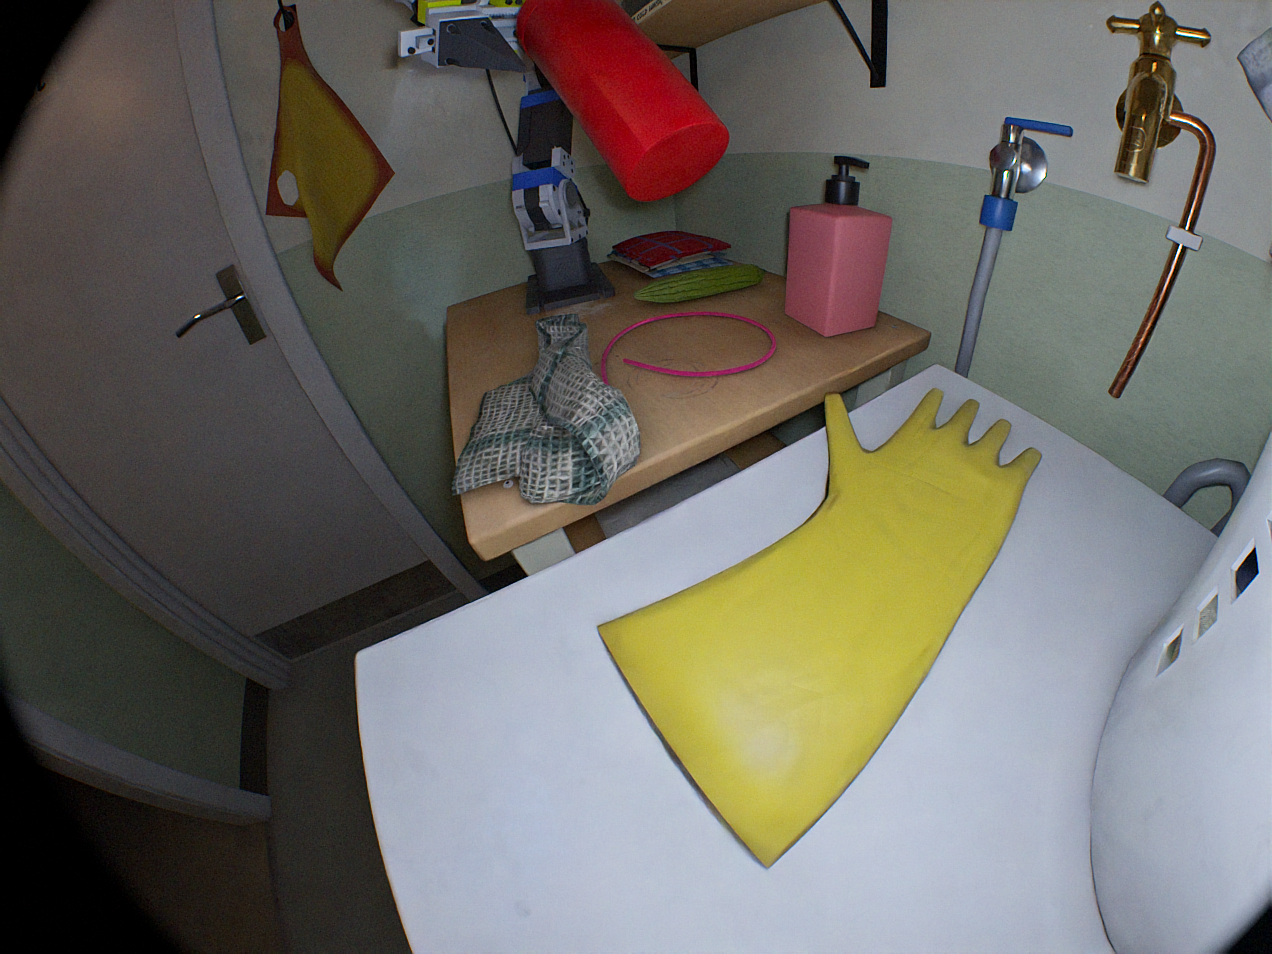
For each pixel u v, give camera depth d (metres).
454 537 0.841
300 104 0.261
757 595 0.147
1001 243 0.287
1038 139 0.210
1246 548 0.051
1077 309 0.248
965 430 0.227
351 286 0.473
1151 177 0.147
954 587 0.146
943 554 0.159
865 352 0.352
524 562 0.246
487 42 0.175
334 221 0.393
